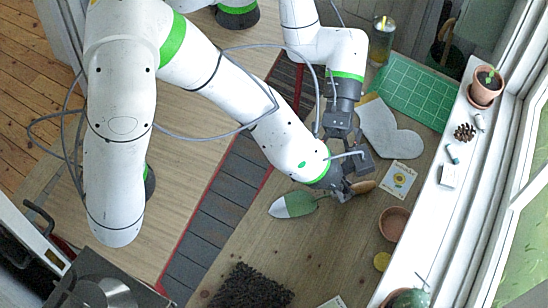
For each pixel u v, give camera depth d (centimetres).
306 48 126.2
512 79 105.4
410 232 92.0
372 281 115.8
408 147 135.9
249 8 151.1
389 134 137.7
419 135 138.7
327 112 116.6
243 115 102.0
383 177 131.3
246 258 119.1
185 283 203.4
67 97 86.3
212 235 215.4
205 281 115.7
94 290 45.1
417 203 95.3
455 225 92.6
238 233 122.5
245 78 98.4
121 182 80.3
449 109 143.7
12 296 75.4
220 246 212.7
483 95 103.4
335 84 121.6
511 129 101.6
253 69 147.4
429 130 139.7
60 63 269.2
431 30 226.2
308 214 125.5
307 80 261.4
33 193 223.9
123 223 91.1
